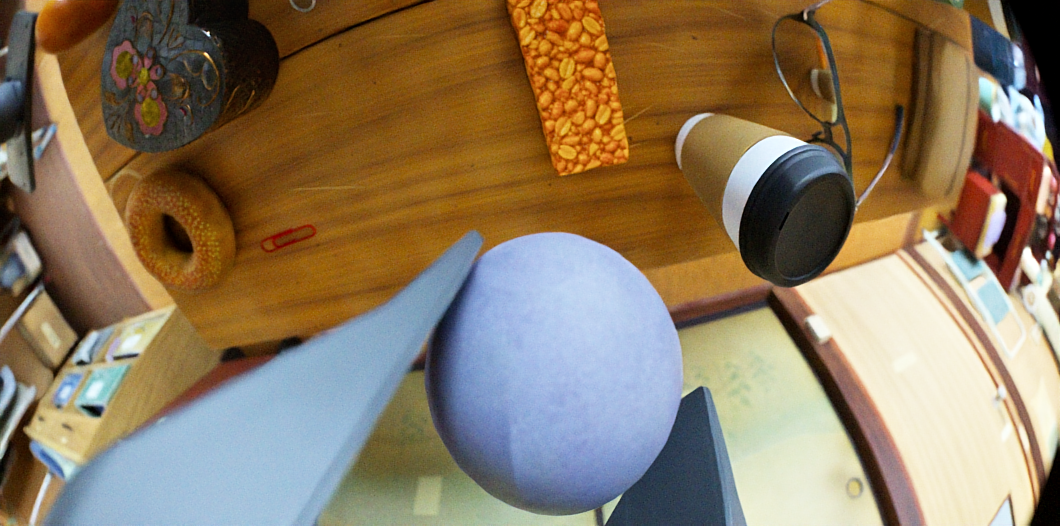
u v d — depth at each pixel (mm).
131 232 194
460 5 156
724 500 55
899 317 792
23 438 869
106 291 1203
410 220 234
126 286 1179
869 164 182
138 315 1286
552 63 162
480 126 197
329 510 952
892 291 882
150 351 987
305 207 227
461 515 877
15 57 92
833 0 115
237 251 248
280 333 299
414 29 163
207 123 138
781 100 169
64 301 1264
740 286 1137
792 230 111
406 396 1257
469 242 67
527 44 156
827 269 1078
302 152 204
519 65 175
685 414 79
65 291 1216
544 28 151
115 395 792
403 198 224
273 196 221
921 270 855
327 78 178
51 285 1193
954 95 85
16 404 781
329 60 171
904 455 482
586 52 157
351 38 165
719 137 147
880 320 833
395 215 231
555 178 215
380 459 1073
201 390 1013
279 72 173
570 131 183
